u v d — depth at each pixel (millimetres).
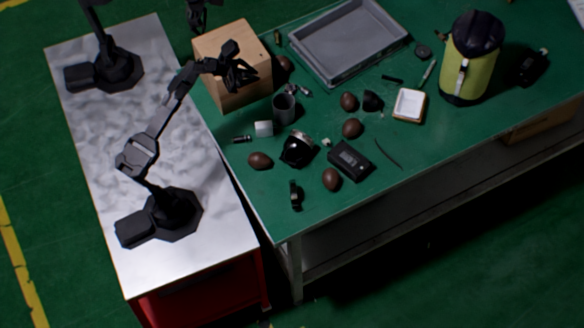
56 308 3060
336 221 3021
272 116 2589
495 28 2338
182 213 2441
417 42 2742
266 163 2444
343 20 2802
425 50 2700
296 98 2627
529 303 3028
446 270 3110
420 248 3165
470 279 3087
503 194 3292
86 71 2784
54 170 3407
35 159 3440
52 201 3323
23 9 3931
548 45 2728
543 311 3009
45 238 3228
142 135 2132
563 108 3122
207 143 2670
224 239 2470
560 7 2823
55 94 3634
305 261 2932
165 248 2458
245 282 2866
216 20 3861
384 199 3069
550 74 2658
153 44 2916
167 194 2352
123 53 2790
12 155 3455
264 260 3152
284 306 3044
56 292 3097
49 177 3388
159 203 2453
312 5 3901
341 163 2431
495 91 2624
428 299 3046
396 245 3175
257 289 2850
